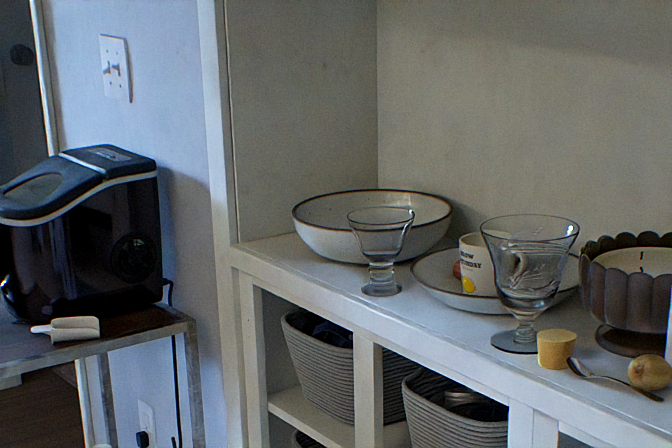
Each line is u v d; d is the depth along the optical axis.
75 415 3.638
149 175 2.220
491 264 1.711
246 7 1.955
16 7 3.740
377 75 2.136
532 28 1.785
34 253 2.167
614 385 1.475
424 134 2.066
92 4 2.365
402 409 2.081
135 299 2.301
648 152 1.659
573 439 1.575
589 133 1.743
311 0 2.015
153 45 2.188
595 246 1.617
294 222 1.970
